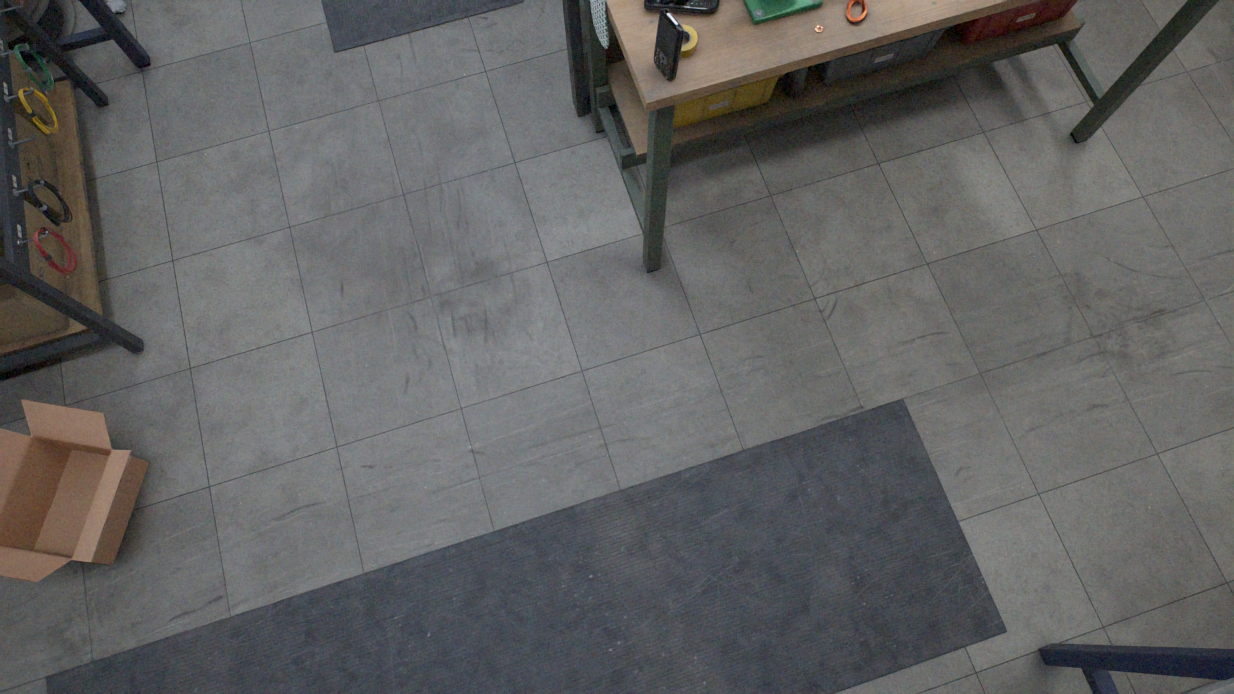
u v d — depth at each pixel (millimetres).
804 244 2337
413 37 2583
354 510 2116
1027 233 2338
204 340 2270
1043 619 2008
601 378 2219
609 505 2107
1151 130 2439
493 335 2263
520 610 2029
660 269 2319
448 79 2531
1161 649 1559
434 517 2108
